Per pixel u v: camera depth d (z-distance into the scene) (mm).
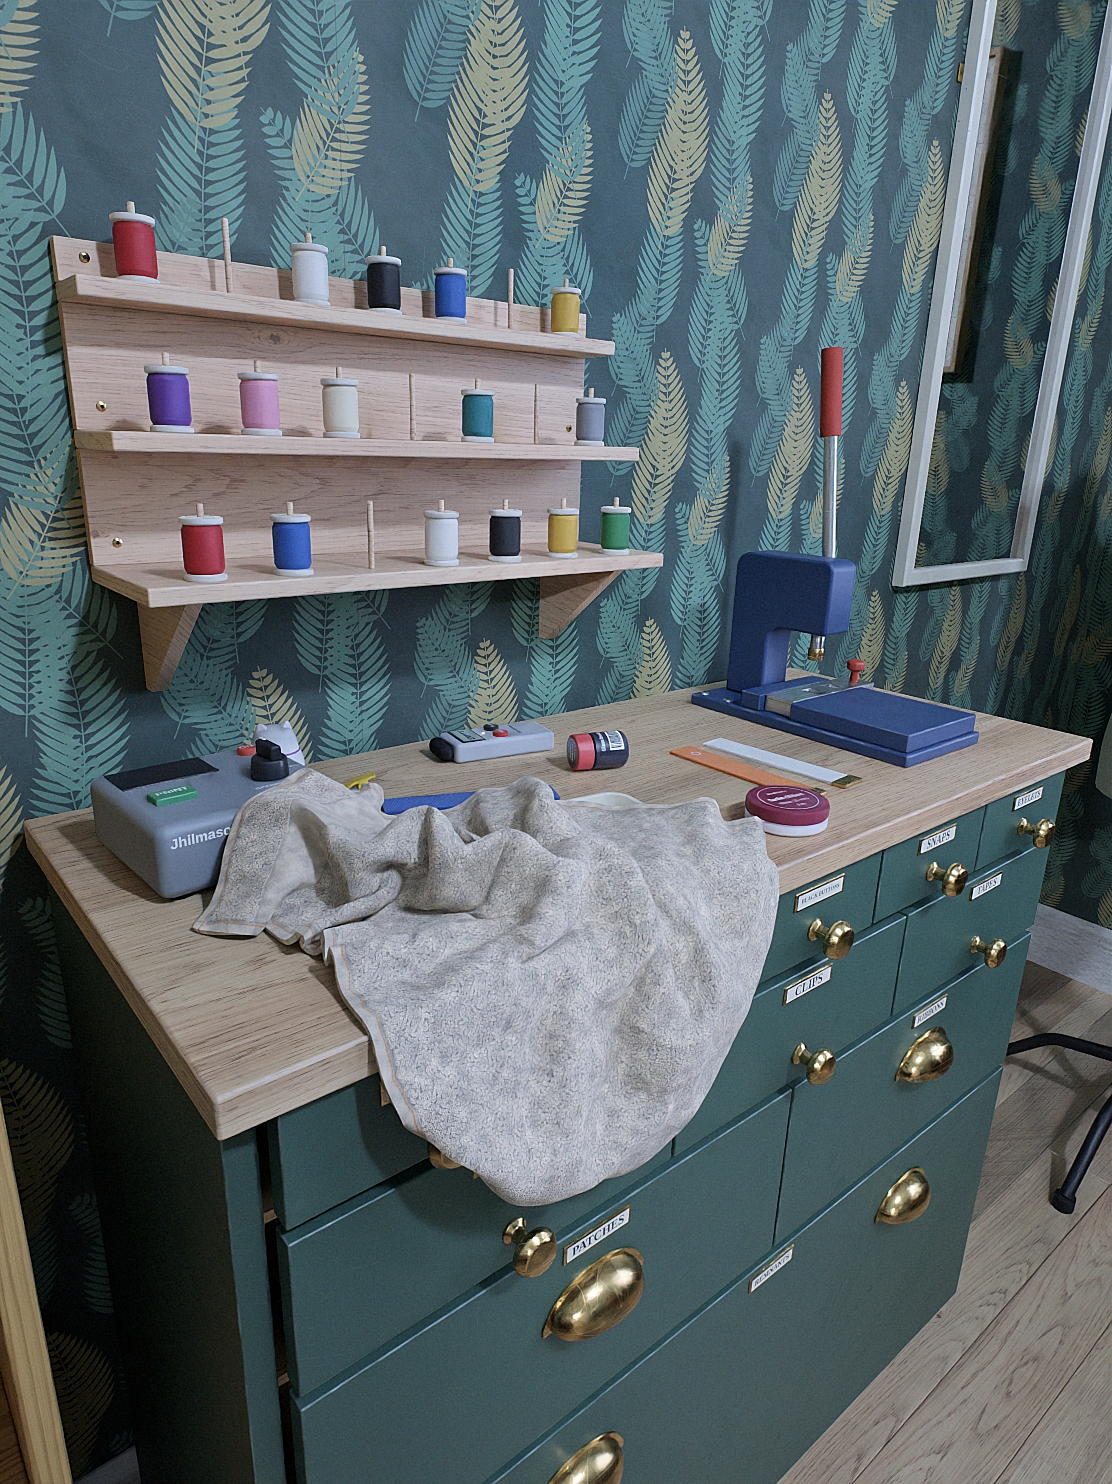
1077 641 2096
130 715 809
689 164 1046
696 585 1234
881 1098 970
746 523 1266
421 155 847
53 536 736
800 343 1242
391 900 612
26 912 796
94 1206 907
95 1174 856
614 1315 693
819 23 1117
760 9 1054
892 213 1296
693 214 1068
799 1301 969
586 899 611
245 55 736
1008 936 1084
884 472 1444
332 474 860
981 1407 1234
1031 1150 1696
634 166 999
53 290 694
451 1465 656
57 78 664
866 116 1211
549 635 1067
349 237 824
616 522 932
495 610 1032
